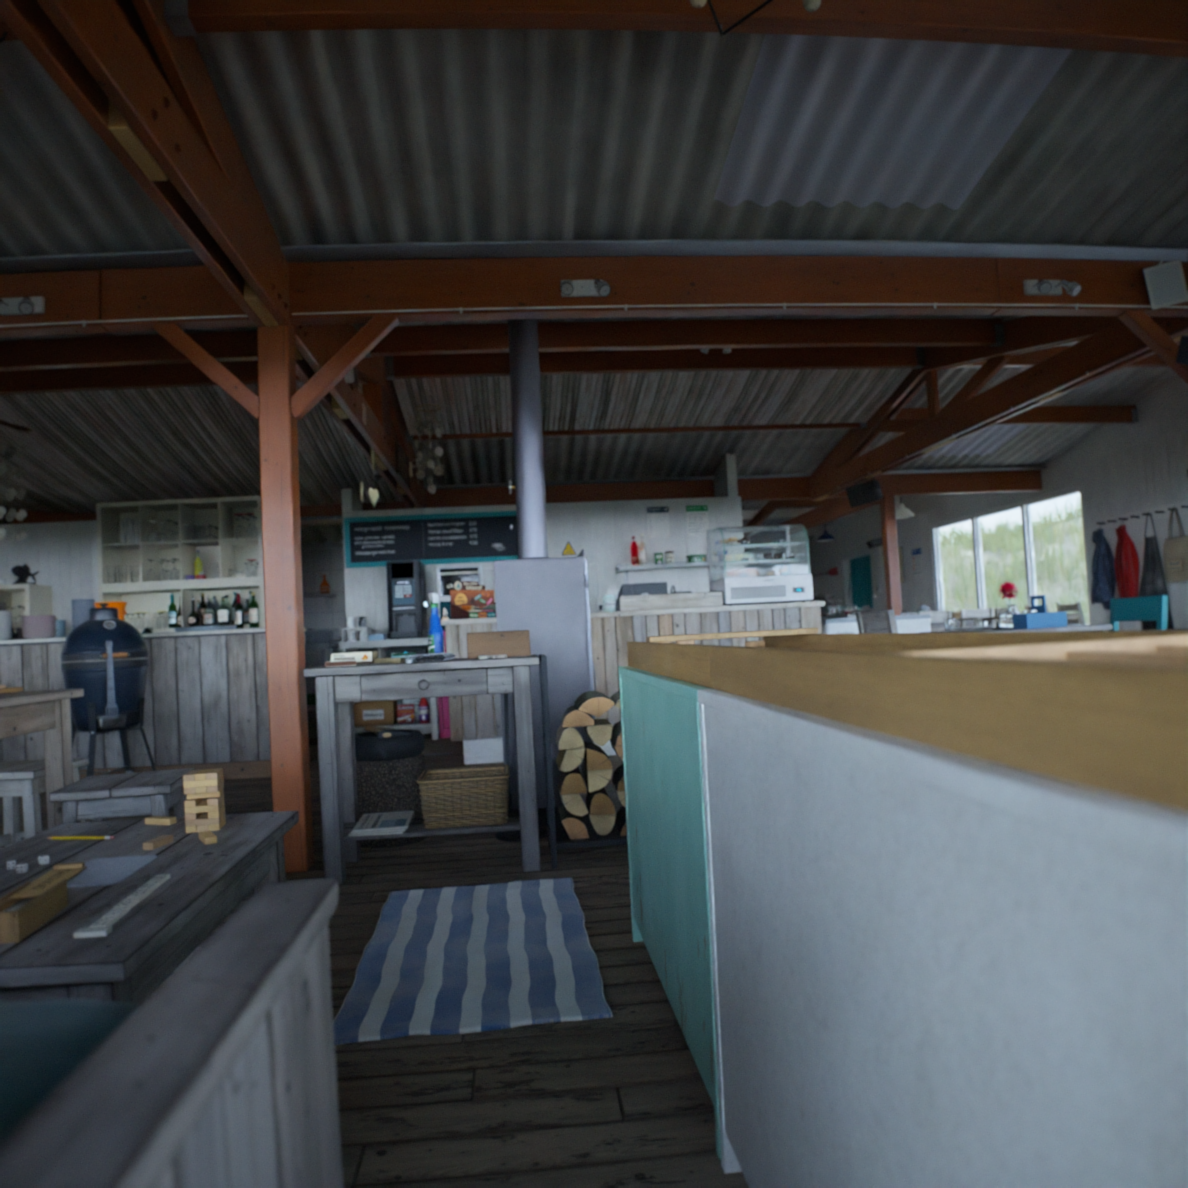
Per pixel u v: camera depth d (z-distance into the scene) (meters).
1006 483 9.227
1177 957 0.366
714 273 3.495
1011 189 3.266
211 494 8.004
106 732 5.165
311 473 7.663
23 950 1.190
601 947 2.315
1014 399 5.260
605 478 8.819
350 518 7.910
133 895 1.429
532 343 4.334
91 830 2.021
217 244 2.754
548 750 3.145
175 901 1.416
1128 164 3.143
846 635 1.790
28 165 2.750
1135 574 7.825
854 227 3.424
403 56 2.483
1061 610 8.753
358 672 3.054
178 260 3.261
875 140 2.982
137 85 1.924
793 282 3.524
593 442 7.920
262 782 5.452
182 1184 0.448
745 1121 1.169
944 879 0.582
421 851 3.477
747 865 1.108
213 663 5.650
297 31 2.371
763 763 1.015
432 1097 1.575
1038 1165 0.474
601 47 2.526
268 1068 0.615
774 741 0.967
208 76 2.432
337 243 3.319
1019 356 6.462
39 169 2.783
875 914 0.702
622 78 2.635
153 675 5.611
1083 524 8.632
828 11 2.248
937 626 10.457
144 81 1.965
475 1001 1.986
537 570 4.101
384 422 5.925
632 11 2.198
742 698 1.149
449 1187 1.301
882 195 3.273
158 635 5.605
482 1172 1.337
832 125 2.869
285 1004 0.668
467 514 8.008
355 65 2.497
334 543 10.245
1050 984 0.462
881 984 0.694
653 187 3.154
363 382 5.643
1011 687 0.526
